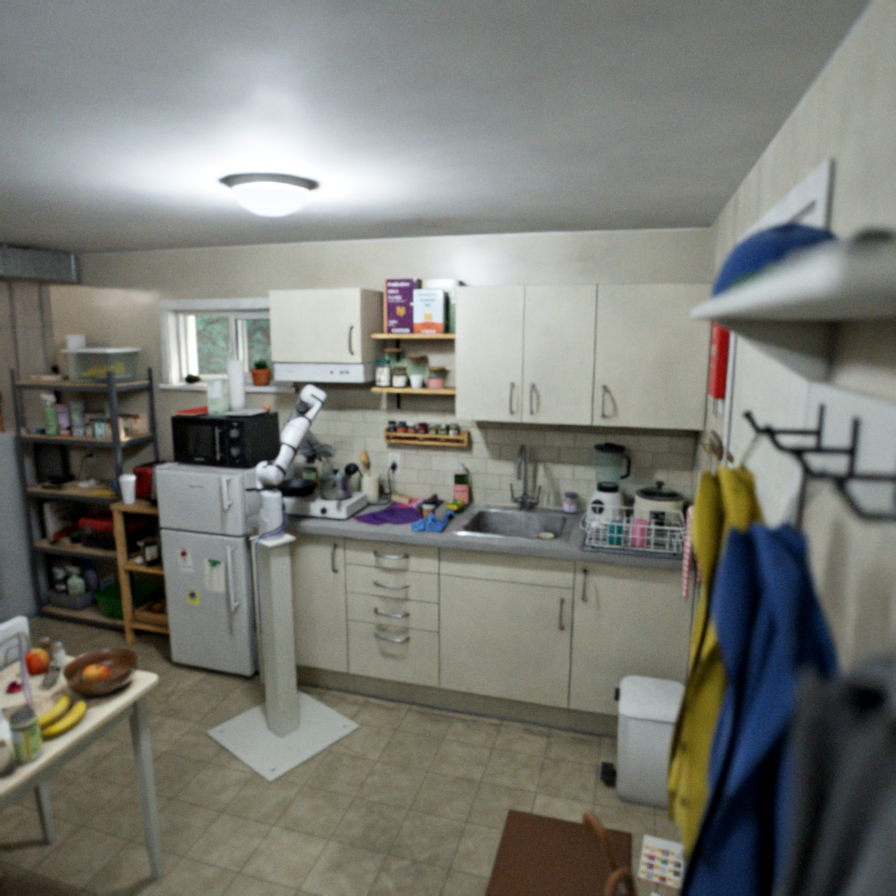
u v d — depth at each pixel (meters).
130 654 1.995
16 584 3.943
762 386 1.554
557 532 3.176
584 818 1.339
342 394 3.520
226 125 1.446
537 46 1.041
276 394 3.636
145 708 1.980
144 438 3.803
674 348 2.697
